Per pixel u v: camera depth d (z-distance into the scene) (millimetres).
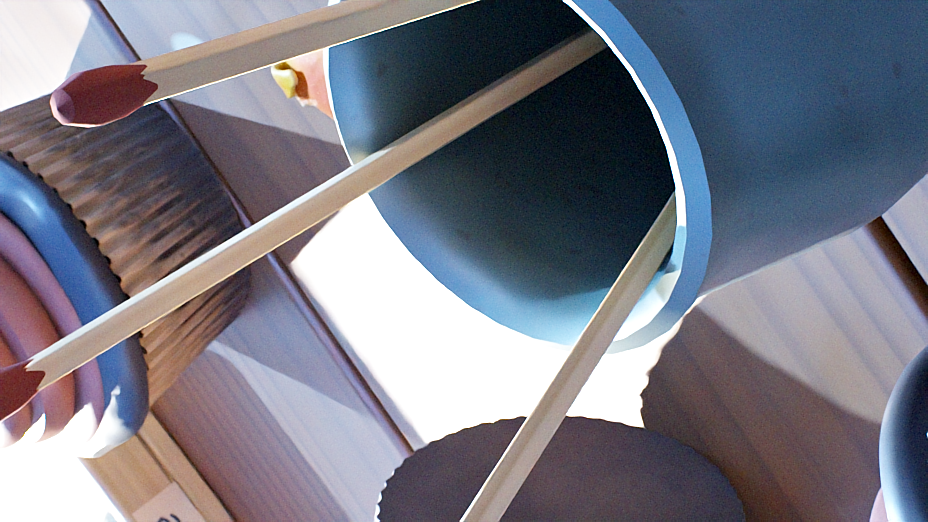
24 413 348
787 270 283
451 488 305
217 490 423
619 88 254
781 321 289
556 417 189
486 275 224
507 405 342
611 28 188
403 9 186
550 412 189
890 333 276
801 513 307
